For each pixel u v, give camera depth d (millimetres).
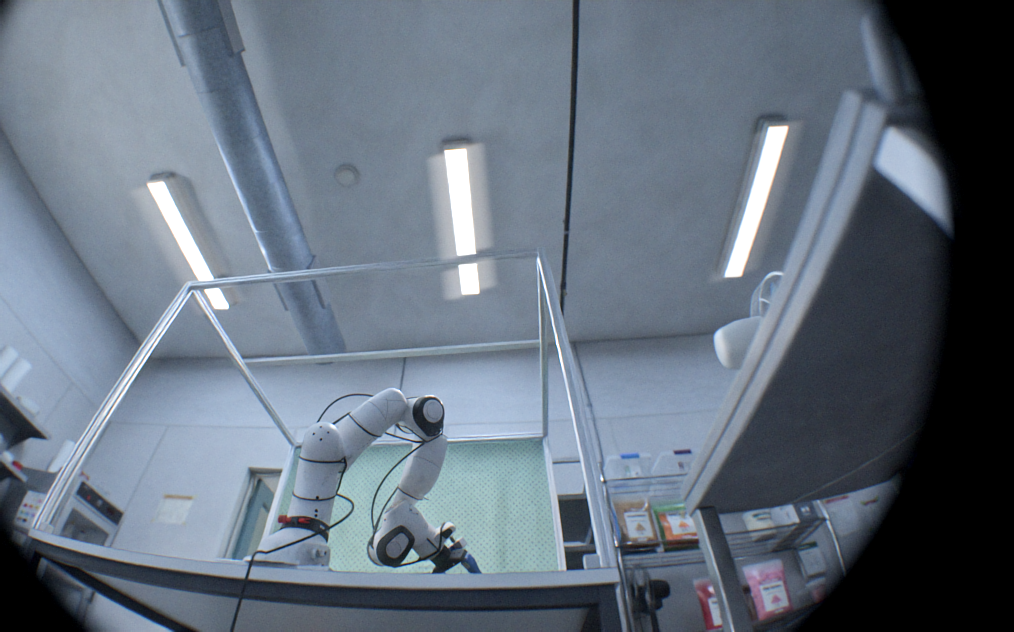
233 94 2295
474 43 2444
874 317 419
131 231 3353
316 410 3646
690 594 2260
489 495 2147
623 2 2265
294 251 2933
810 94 2469
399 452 2423
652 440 3072
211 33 2100
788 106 2529
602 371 3612
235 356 2032
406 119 2731
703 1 2224
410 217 3167
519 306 3649
